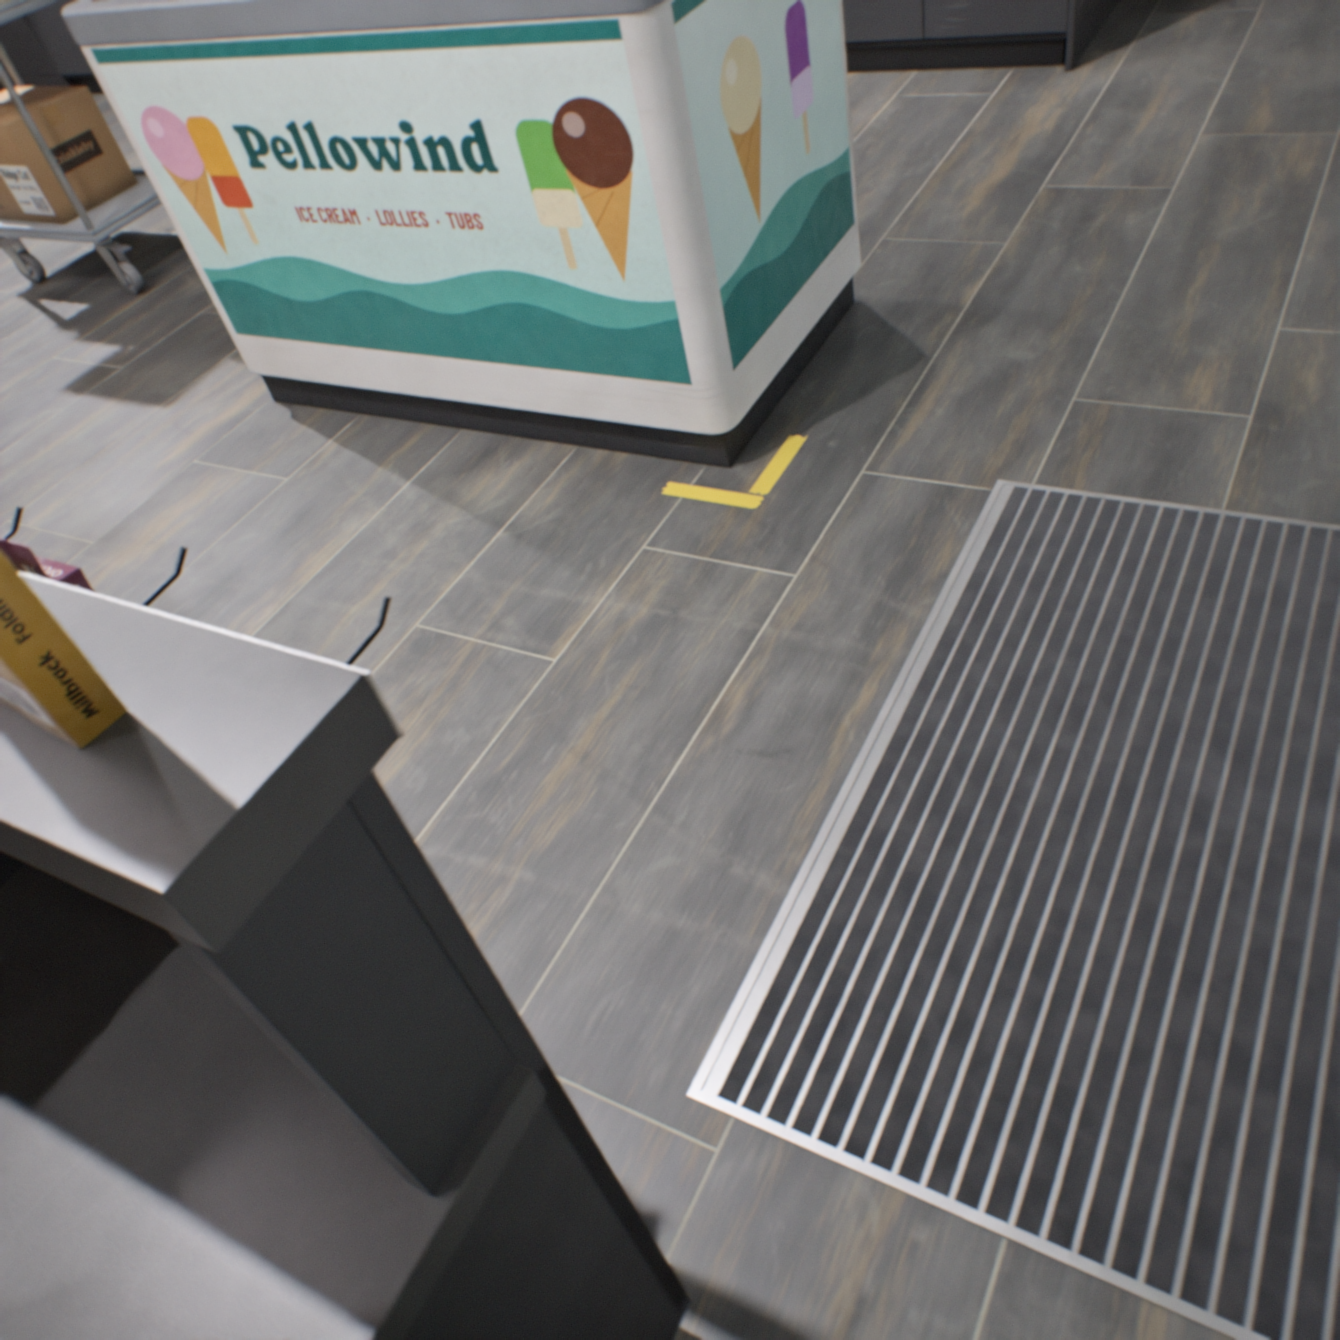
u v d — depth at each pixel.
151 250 3.568
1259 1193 1.076
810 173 2.077
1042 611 1.684
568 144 1.741
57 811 0.417
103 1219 0.618
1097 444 1.953
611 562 1.970
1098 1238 1.073
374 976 0.507
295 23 1.818
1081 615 1.663
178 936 0.416
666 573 1.920
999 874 1.376
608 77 1.629
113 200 3.347
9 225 3.311
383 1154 0.567
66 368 3.023
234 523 2.297
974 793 1.469
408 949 0.525
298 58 1.870
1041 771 1.477
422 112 1.828
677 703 1.692
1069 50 3.166
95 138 3.286
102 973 0.740
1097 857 1.367
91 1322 0.579
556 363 2.089
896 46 3.431
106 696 0.441
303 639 1.976
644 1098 1.258
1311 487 1.774
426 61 1.756
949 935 1.329
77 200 3.091
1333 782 1.385
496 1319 0.684
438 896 0.537
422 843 1.587
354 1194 0.601
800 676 1.685
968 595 1.738
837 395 2.220
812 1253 1.113
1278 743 1.438
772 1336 1.068
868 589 1.795
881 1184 1.147
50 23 4.973
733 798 1.541
